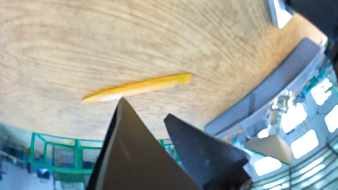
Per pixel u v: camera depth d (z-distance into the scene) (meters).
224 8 0.068
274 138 0.233
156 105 0.161
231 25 0.083
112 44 0.074
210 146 0.077
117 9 0.055
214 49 0.104
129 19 0.063
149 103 0.152
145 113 0.172
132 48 0.082
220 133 0.264
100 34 0.064
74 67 0.076
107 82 0.102
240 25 0.084
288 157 0.164
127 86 0.111
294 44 0.119
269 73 0.181
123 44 0.077
